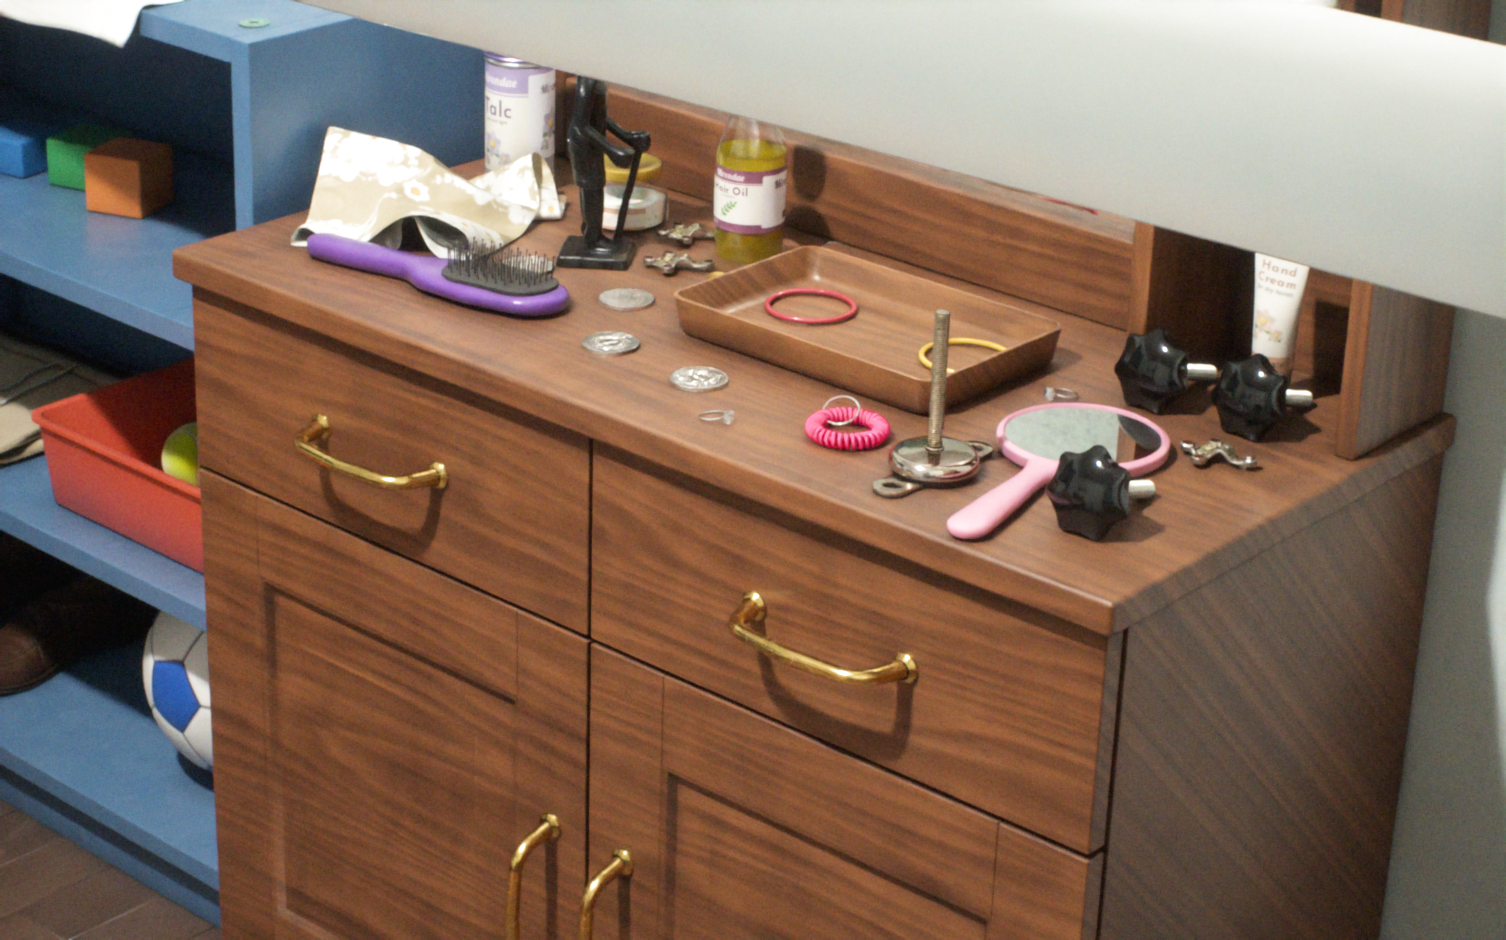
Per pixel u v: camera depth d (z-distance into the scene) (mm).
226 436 2365
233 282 2285
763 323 2204
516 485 2148
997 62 104
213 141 2930
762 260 2249
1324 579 2017
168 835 2765
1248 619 1950
